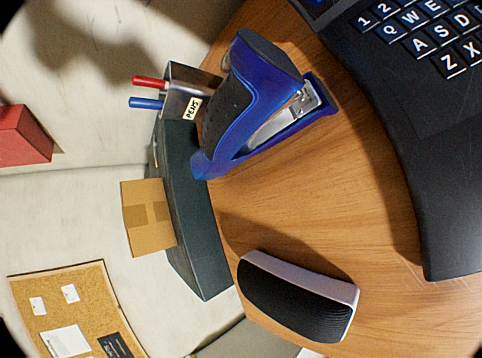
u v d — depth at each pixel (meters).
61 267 0.305
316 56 0.105
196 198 0.306
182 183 0.293
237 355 0.506
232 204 0.220
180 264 0.327
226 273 0.295
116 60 0.186
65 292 0.267
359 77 0.074
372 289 0.084
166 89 0.172
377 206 0.087
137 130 0.447
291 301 0.097
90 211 0.488
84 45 0.119
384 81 0.062
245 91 0.064
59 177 0.400
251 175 0.184
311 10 0.068
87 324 0.270
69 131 0.273
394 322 0.062
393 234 0.077
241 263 0.159
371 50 0.062
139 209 0.272
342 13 0.066
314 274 0.119
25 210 0.238
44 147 0.211
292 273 0.126
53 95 0.151
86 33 0.103
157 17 0.147
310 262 0.131
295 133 0.134
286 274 0.126
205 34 0.216
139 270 0.569
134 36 0.161
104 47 0.147
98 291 0.381
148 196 0.297
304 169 0.131
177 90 0.142
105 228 0.521
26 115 0.118
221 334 0.693
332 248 0.114
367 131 0.088
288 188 0.146
